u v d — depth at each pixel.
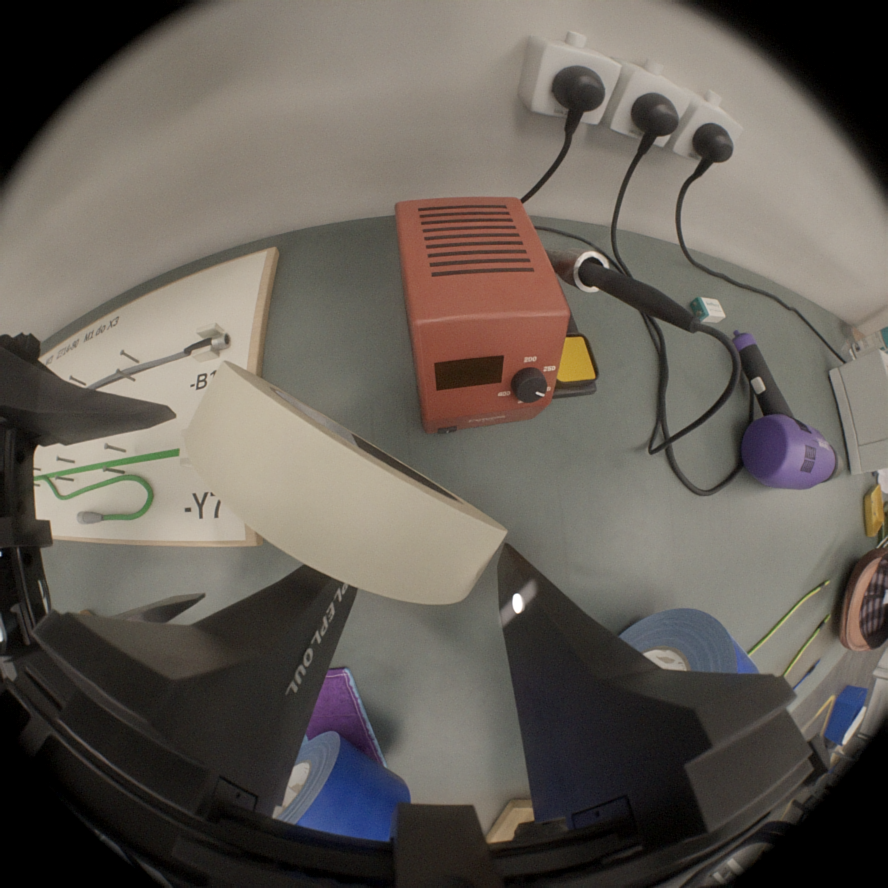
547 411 0.249
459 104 0.171
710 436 0.253
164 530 0.206
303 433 0.055
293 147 0.190
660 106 0.109
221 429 0.058
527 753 0.055
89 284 0.233
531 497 0.236
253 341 0.239
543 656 0.060
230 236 0.276
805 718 0.838
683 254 0.302
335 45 0.099
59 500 0.199
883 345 0.228
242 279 0.252
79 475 0.207
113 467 0.212
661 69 0.089
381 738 0.194
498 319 0.154
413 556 0.063
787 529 0.238
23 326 0.206
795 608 0.214
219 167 0.182
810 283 0.304
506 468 0.239
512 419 0.234
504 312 0.153
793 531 0.238
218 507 0.213
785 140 0.097
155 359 0.234
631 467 0.243
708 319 0.274
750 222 0.239
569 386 0.234
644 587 0.225
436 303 0.152
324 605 0.062
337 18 0.075
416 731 0.197
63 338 0.251
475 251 0.160
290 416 0.055
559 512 0.235
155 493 0.211
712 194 0.221
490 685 0.207
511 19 0.084
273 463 0.054
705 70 0.076
